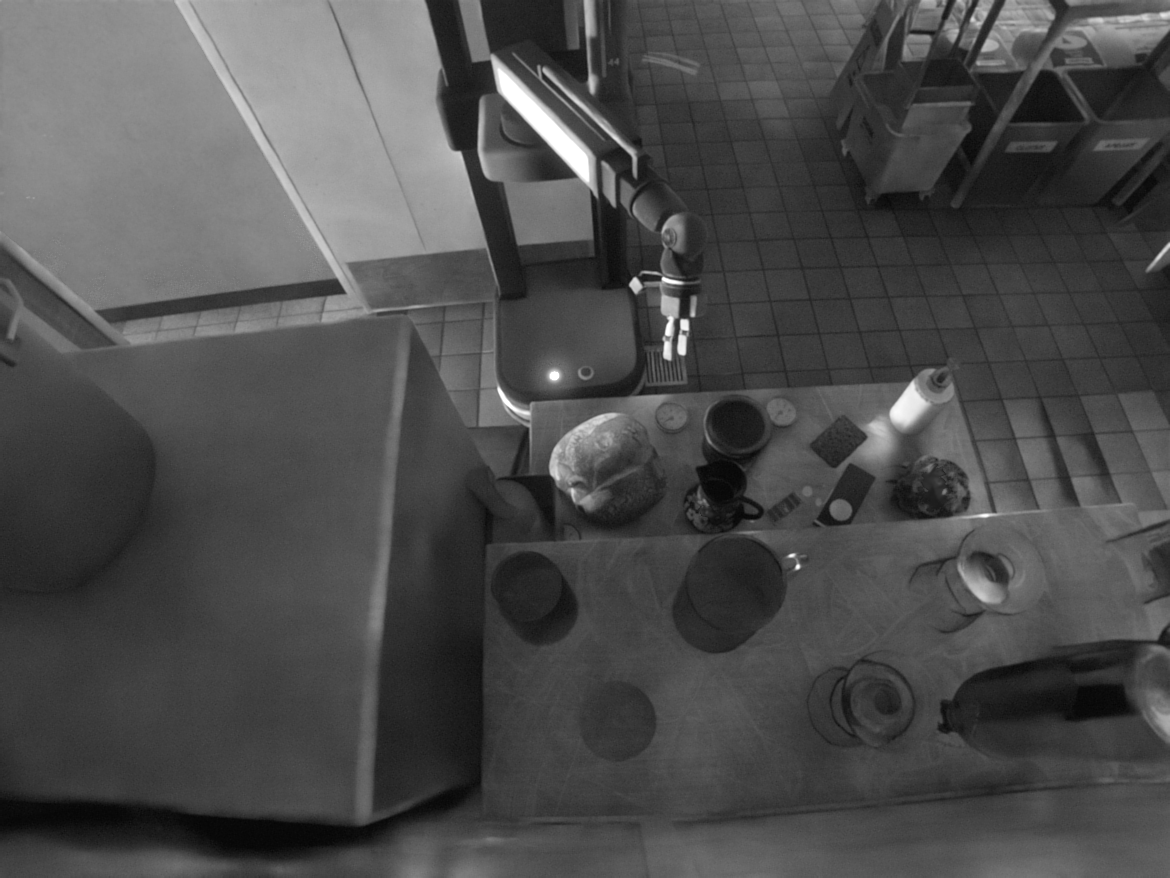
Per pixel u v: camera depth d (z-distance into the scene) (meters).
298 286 2.455
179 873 0.300
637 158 0.950
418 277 2.265
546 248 2.147
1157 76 2.216
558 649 0.594
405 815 0.562
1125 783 0.464
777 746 0.537
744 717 0.551
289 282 2.438
